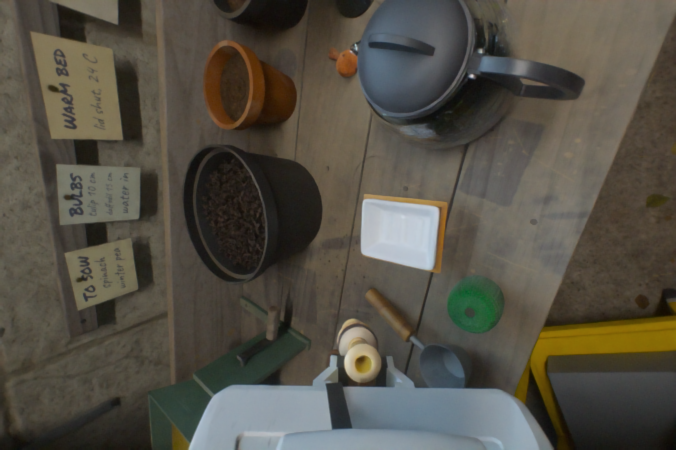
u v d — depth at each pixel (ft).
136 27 1.447
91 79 1.322
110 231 1.616
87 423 1.823
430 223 1.351
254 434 0.557
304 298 2.036
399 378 0.728
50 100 1.239
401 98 0.887
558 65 1.066
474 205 1.310
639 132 2.940
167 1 1.445
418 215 1.382
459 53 0.797
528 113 1.141
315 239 1.883
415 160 1.425
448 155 1.335
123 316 1.806
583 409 2.718
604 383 2.593
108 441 1.968
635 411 2.505
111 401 1.904
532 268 1.225
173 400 1.563
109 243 1.572
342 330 0.932
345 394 0.643
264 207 1.351
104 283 1.609
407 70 0.844
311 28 1.626
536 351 3.158
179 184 1.756
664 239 2.972
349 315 1.833
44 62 1.194
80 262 1.493
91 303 1.588
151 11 1.475
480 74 0.813
